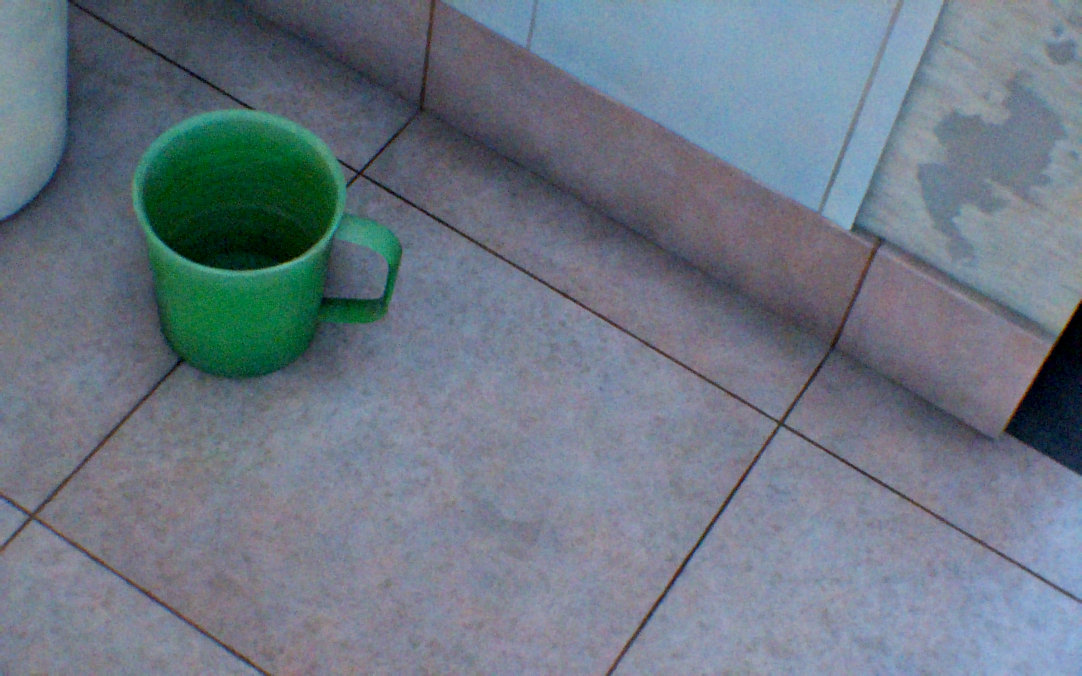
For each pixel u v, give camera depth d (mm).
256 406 1108
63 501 1059
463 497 1090
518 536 1080
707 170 1137
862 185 1077
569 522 1090
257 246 1161
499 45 1165
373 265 1175
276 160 1102
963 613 1087
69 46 1245
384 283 1168
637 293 1187
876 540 1107
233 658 1018
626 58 1114
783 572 1088
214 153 1097
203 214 1130
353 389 1122
